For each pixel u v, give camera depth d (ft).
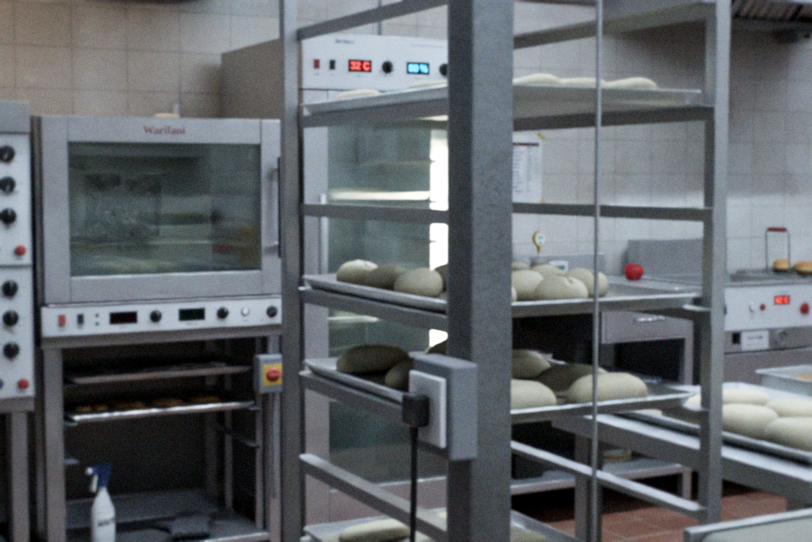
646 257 18.750
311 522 14.041
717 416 6.360
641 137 19.154
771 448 6.926
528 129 7.693
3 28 14.917
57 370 12.882
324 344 13.971
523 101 5.934
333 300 7.002
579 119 7.224
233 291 13.423
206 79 16.058
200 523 14.071
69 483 15.612
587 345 18.958
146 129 12.893
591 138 18.748
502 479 5.314
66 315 12.652
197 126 13.130
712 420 6.347
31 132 12.652
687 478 17.196
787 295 17.779
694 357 17.527
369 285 6.970
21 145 12.026
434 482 14.711
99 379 13.157
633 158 19.113
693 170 19.639
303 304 13.865
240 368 13.832
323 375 7.316
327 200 13.877
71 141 12.569
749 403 7.846
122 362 14.508
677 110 6.470
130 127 12.819
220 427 14.910
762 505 17.353
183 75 15.921
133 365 14.056
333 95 13.827
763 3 19.213
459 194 5.246
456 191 5.267
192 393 14.609
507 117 5.210
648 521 16.540
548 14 18.273
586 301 6.022
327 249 13.914
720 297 6.319
